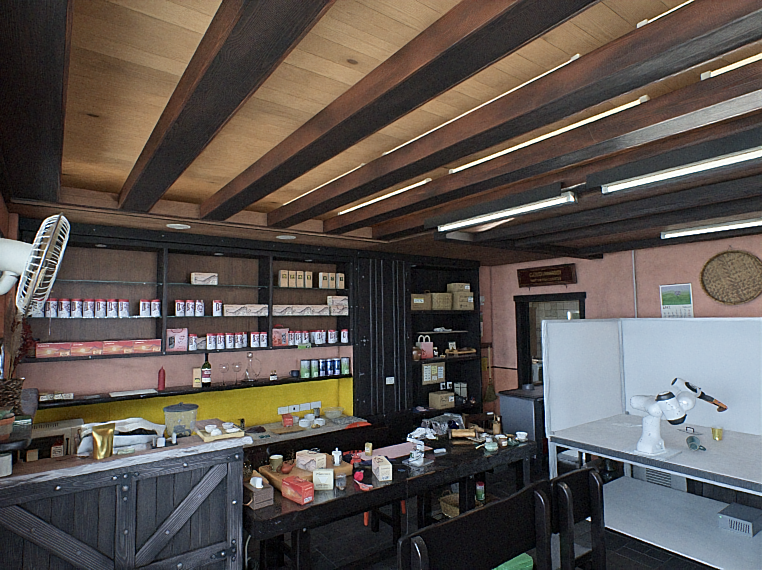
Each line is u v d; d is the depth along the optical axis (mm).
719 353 3920
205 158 3017
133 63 1893
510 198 3030
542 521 2276
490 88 2138
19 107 1639
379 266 5134
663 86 2140
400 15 1613
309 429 4355
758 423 3690
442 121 2492
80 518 2109
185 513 2350
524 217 3453
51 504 2050
